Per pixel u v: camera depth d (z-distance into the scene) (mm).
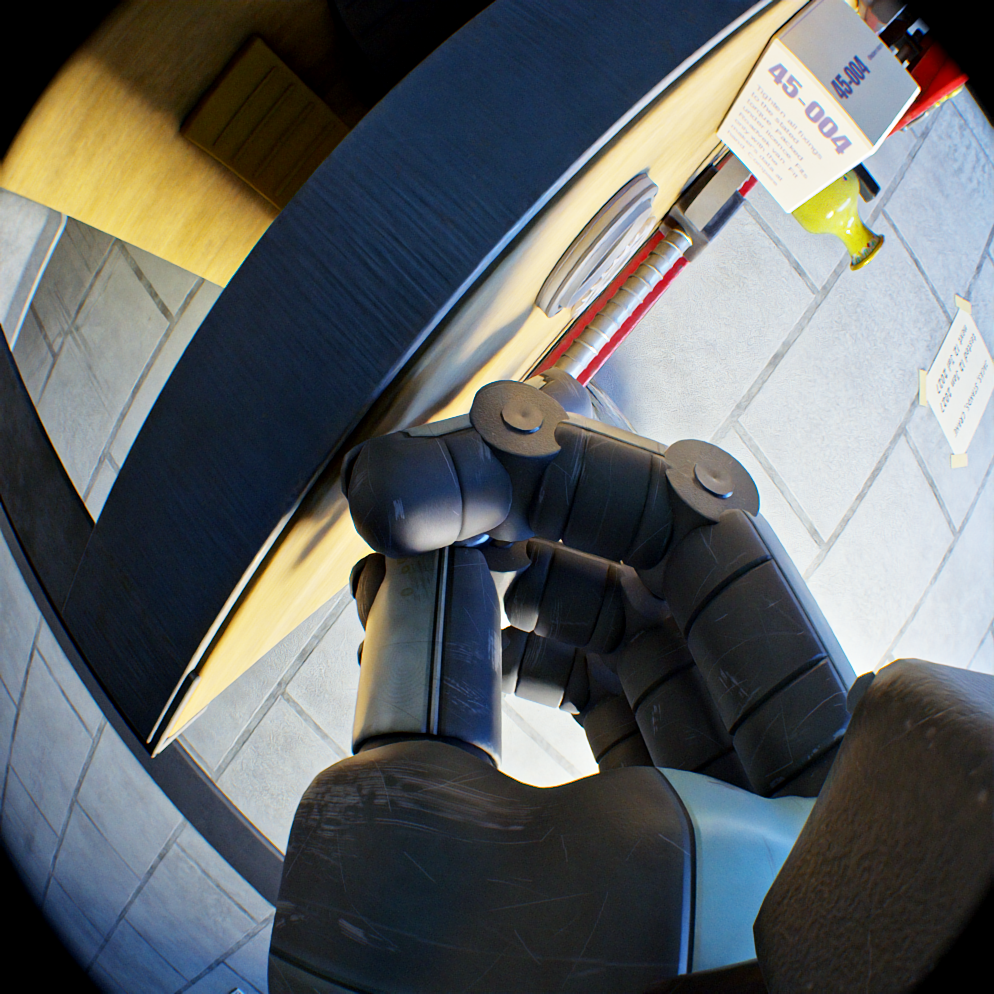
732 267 638
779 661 81
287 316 105
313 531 129
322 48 388
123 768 729
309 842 64
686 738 105
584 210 127
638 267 343
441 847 59
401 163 102
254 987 778
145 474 109
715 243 636
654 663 116
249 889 744
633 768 70
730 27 96
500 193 102
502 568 123
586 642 128
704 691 108
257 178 412
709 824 54
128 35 201
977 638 679
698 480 104
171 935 773
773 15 101
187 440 108
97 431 673
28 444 110
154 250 402
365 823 60
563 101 100
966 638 680
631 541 106
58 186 240
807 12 115
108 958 809
